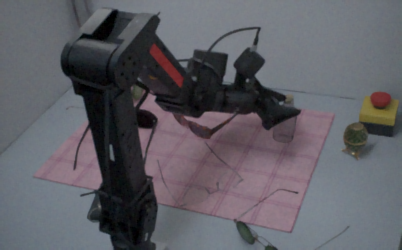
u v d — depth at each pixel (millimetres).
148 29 718
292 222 961
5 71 1172
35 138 1235
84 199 1061
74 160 1154
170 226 984
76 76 706
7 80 1183
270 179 1053
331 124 1175
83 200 1059
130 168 790
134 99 1319
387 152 1090
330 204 992
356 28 1134
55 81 1337
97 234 985
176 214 1007
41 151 1195
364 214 965
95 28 722
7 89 1187
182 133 1194
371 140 1124
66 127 1258
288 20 1180
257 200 1011
